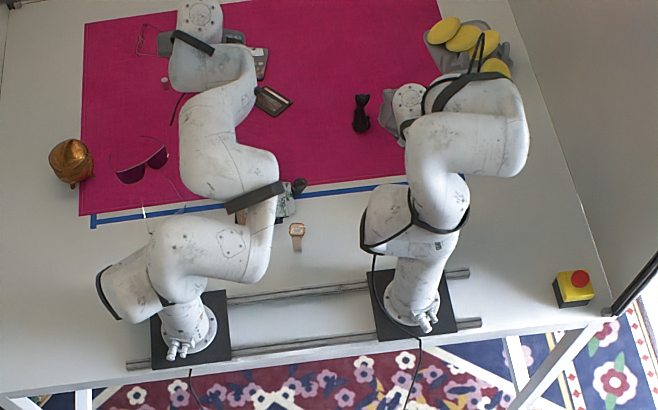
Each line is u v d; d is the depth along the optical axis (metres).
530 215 1.571
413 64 1.753
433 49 1.765
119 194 1.642
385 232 1.102
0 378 1.482
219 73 1.041
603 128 1.411
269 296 1.500
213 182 0.906
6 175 1.685
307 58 1.775
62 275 1.569
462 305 1.495
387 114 1.641
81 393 2.132
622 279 1.427
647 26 1.181
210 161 0.891
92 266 1.574
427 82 1.728
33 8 1.906
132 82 1.774
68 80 1.792
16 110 1.763
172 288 0.950
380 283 1.493
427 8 1.827
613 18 1.294
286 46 1.795
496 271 1.521
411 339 1.471
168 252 0.900
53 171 1.681
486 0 1.833
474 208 1.584
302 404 2.311
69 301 1.543
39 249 1.598
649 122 1.230
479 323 1.455
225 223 0.940
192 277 0.994
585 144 1.507
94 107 1.749
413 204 1.051
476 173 0.934
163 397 2.342
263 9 1.852
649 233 1.291
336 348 1.471
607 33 1.327
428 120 0.901
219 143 0.902
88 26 1.863
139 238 1.595
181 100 1.742
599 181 1.468
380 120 1.666
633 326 2.359
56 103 1.764
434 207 0.966
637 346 2.331
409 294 1.358
